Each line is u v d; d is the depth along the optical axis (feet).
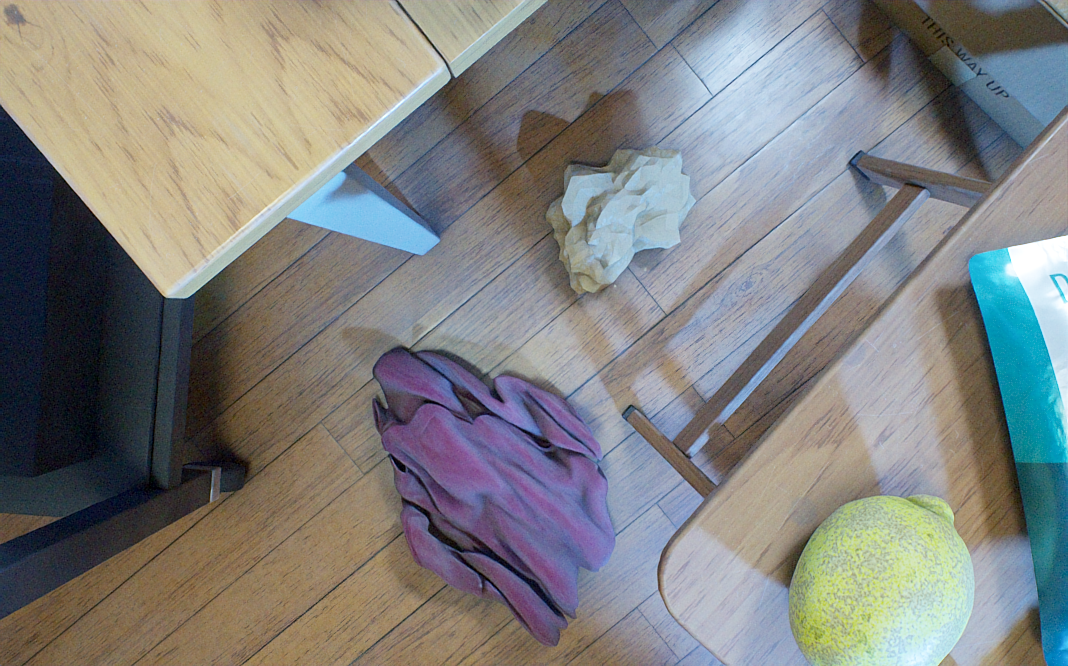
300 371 3.760
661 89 3.706
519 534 3.497
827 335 3.739
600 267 3.525
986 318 1.491
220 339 3.757
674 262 3.732
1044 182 1.560
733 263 3.730
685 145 3.714
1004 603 1.587
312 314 3.751
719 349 3.744
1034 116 3.456
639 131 3.713
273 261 3.744
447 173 3.725
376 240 2.737
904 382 1.574
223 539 3.788
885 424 1.577
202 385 3.765
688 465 3.274
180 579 3.795
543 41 3.702
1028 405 1.469
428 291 3.744
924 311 1.570
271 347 3.757
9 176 2.689
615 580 3.783
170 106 1.310
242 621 3.800
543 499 3.492
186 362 3.152
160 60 1.308
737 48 3.698
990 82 3.492
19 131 3.014
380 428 3.624
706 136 3.712
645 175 3.458
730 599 1.591
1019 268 1.482
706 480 3.165
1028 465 1.484
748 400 3.751
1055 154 1.558
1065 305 1.451
